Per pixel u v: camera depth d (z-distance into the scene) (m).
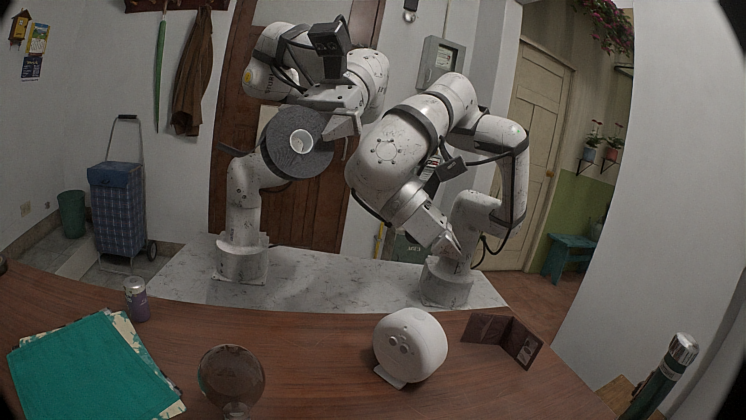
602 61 2.234
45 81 1.015
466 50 1.927
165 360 0.292
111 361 0.247
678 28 0.513
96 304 0.324
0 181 0.741
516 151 0.485
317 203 2.038
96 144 1.509
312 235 2.102
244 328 0.394
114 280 1.440
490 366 0.397
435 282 0.722
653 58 0.679
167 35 1.442
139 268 1.645
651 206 0.754
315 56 0.459
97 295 0.342
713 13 0.314
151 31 1.398
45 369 0.172
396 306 0.702
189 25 1.463
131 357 0.269
